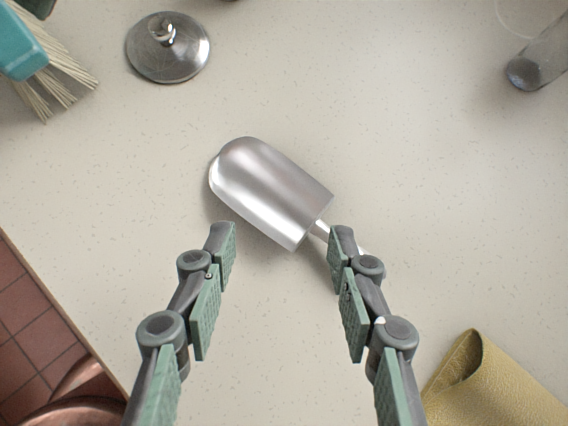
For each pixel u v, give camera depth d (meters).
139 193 0.236
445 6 0.296
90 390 0.641
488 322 0.239
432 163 0.262
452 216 0.254
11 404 0.972
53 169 0.234
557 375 0.236
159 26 0.236
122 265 0.225
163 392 0.089
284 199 0.242
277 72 0.267
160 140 0.246
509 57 0.290
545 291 0.248
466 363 0.225
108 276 0.223
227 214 0.239
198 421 0.210
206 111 0.254
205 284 0.128
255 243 0.236
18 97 0.242
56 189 0.232
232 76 0.262
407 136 0.265
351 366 0.225
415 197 0.255
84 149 0.239
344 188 0.251
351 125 0.263
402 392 0.091
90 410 0.581
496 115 0.277
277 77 0.266
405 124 0.267
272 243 0.237
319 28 0.279
